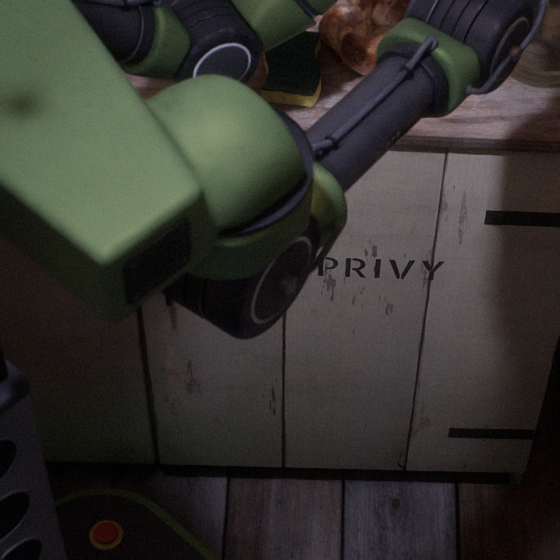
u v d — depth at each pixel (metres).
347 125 1.327
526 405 2.416
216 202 1.110
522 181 1.987
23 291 2.147
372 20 1.946
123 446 2.483
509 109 1.941
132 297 1.061
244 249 1.146
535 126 1.928
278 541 2.551
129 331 2.230
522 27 1.465
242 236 1.139
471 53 1.423
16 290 2.145
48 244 1.055
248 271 1.168
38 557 1.536
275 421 2.434
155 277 1.069
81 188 1.043
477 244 2.089
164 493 2.584
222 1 1.661
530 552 2.582
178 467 2.616
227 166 1.106
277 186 1.137
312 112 1.907
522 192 2.005
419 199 2.010
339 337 2.255
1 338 2.235
